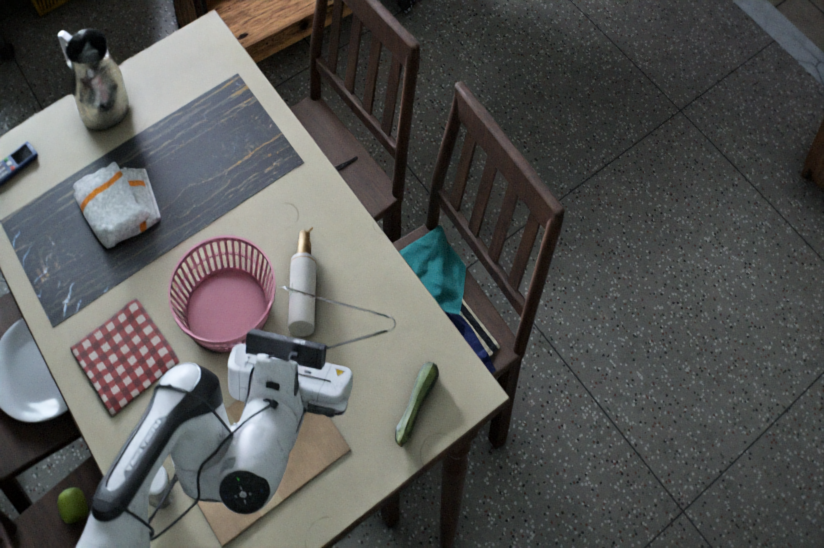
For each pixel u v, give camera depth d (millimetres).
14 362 2358
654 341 2918
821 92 3412
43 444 2264
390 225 2675
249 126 2324
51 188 2235
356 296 2101
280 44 3298
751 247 3084
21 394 2317
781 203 3170
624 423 2788
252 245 2071
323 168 2266
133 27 3536
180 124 2327
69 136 2312
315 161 2276
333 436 1940
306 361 1508
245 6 3388
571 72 3436
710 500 2674
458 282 2484
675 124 3327
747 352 2900
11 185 2241
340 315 2078
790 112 3363
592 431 2776
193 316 2070
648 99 3380
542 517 2653
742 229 3117
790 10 3613
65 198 2221
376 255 2152
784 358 2890
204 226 2185
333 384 1550
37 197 2223
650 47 3501
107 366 2007
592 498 2679
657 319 2954
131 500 1278
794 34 3551
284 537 1844
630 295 2995
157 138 2307
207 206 2211
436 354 2035
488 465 2726
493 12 3576
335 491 1889
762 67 3465
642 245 3084
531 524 2643
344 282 2118
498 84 3404
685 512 2658
